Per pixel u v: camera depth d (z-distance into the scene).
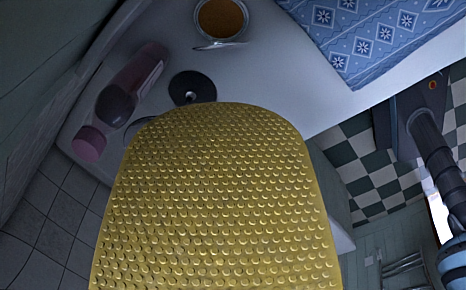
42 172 0.861
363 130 1.397
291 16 0.305
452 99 1.095
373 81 0.360
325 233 0.096
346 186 1.766
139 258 0.088
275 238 0.095
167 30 0.347
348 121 1.370
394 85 0.355
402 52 0.300
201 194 0.111
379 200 1.849
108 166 1.066
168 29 0.346
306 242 0.093
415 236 1.634
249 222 0.101
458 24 0.259
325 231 0.096
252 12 0.317
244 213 0.103
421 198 1.787
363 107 0.398
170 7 0.320
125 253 0.090
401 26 0.271
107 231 0.097
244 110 0.155
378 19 0.277
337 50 0.326
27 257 0.662
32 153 0.481
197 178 0.118
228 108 0.158
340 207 1.343
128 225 0.099
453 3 0.239
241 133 0.140
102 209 1.041
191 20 0.333
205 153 0.130
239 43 0.288
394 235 1.813
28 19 0.107
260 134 0.140
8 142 0.218
